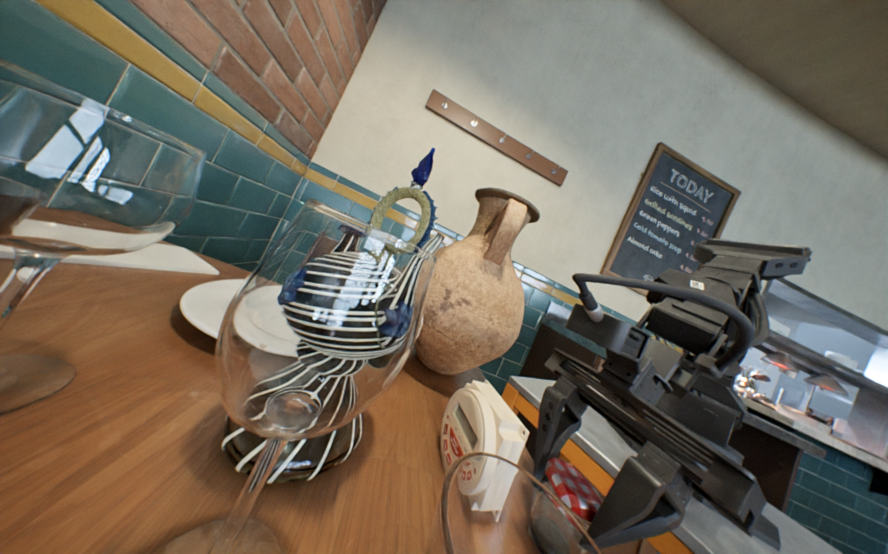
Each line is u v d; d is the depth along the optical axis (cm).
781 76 143.5
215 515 14.2
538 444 23.9
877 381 172.1
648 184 135.2
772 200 152.3
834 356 175.7
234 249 83.3
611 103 129.8
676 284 28.8
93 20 38.1
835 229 161.5
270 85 68.1
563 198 126.6
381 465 20.8
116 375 19.3
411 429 26.3
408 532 17.2
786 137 152.0
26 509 12.7
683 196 139.8
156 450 15.9
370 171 107.8
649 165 133.9
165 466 15.3
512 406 50.1
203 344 25.4
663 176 136.8
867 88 138.6
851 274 165.0
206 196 64.6
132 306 26.8
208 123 57.1
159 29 44.2
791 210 155.1
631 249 134.7
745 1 123.5
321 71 85.3
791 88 146.9
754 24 129.0
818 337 272.9
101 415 16.7
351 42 94.9
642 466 18.1
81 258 30.5
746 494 15.7
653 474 17.6
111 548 12.3
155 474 14.9
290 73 72.8
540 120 122.6
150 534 12.9
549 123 123.6
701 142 141.5
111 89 41.9
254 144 71.7
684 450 20.5
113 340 22.1
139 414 17.4
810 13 121.4
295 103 80.0
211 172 62.9
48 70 36.6
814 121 154.9
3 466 13.7
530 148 119.9
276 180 87.4
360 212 107.7
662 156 136.1
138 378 19.7
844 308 165.0
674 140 138.2
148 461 15.3
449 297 35.2
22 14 33.9
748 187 148.8
